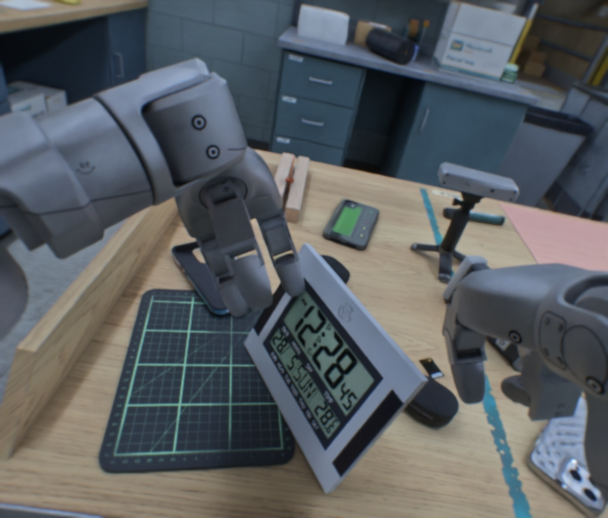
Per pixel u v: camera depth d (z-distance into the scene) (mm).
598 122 2607
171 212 659
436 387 463
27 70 2359
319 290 412
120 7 2246
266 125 2992
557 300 198
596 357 165
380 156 3078
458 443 442
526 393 260
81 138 177
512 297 231
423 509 379
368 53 2250
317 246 695
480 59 2167
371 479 392
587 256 860
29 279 1661
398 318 587
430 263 721
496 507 393
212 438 392
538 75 10640
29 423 365
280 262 392
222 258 375
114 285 491
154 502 341
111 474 352
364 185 930
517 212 975
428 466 414
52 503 327
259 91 2856
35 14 1647
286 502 361
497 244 827
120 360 444
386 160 2874
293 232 715
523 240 862
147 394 415
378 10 2533
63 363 404
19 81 2398
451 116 2260
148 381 427
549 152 2658
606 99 2561
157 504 340
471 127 2288
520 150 2664
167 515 335
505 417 482
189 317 509
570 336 180
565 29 10204
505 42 2111
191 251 615
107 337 464
